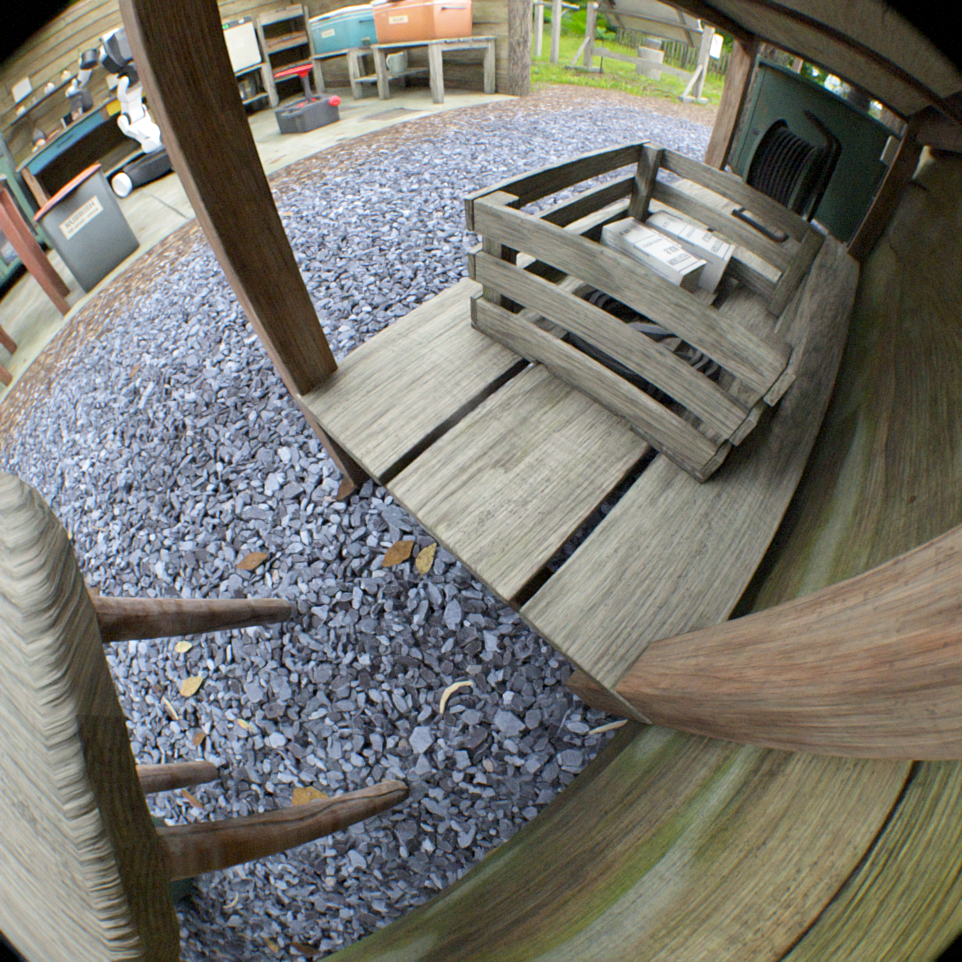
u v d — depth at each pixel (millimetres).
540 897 208
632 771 294
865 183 461
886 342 353
